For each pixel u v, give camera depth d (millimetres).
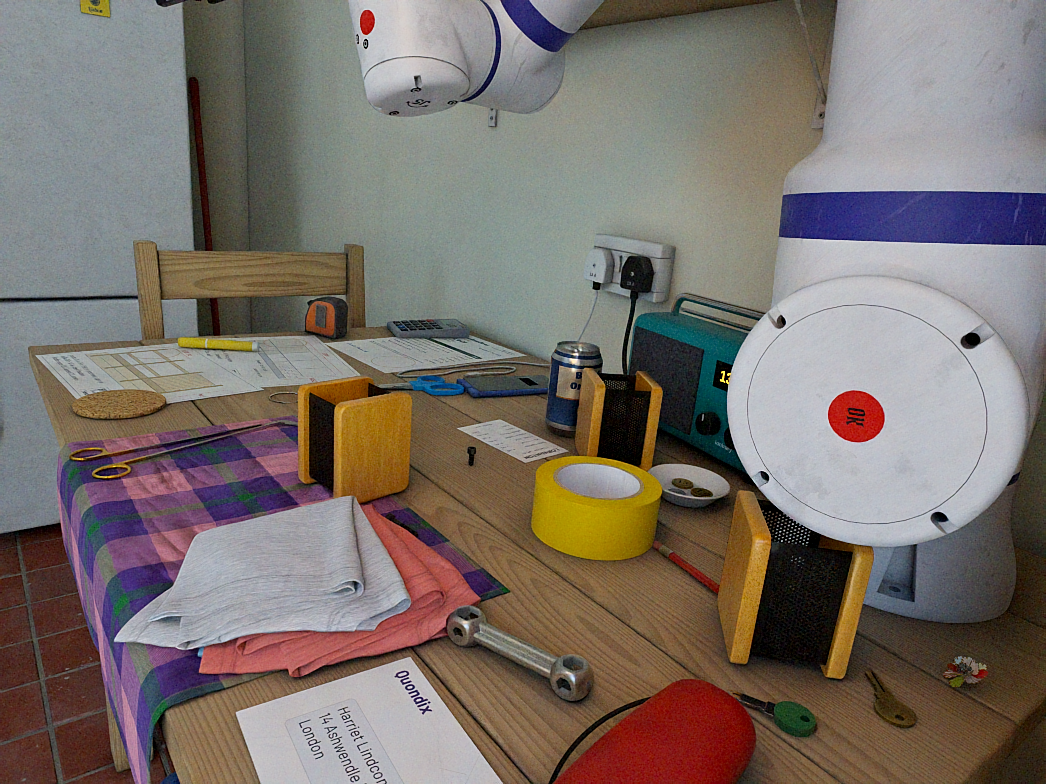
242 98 2501
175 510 635
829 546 511
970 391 364
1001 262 368
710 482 776
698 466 856
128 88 1773
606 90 1143
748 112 946
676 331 887
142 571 536
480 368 1186
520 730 422
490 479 765
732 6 937
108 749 1301
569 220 1246
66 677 1464
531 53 732
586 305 1236
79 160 1754
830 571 470
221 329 2679
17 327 1774
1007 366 354
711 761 366
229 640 459
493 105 778
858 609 469
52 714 1368
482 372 1173
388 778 378
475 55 691
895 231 377
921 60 373
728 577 531
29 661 1499
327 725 409
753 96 938
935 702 480
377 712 423
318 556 524
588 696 455
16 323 1770
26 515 1904
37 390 1838
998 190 360
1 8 1588
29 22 1624
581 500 616
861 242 389
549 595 561
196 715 410
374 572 513
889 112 387
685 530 691
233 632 451
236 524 571
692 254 1044
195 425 837
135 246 1201
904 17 375
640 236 1120
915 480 388
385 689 442
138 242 1197
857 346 394
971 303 367
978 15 360
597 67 1153
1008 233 365
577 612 543
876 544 408
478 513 687
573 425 899
